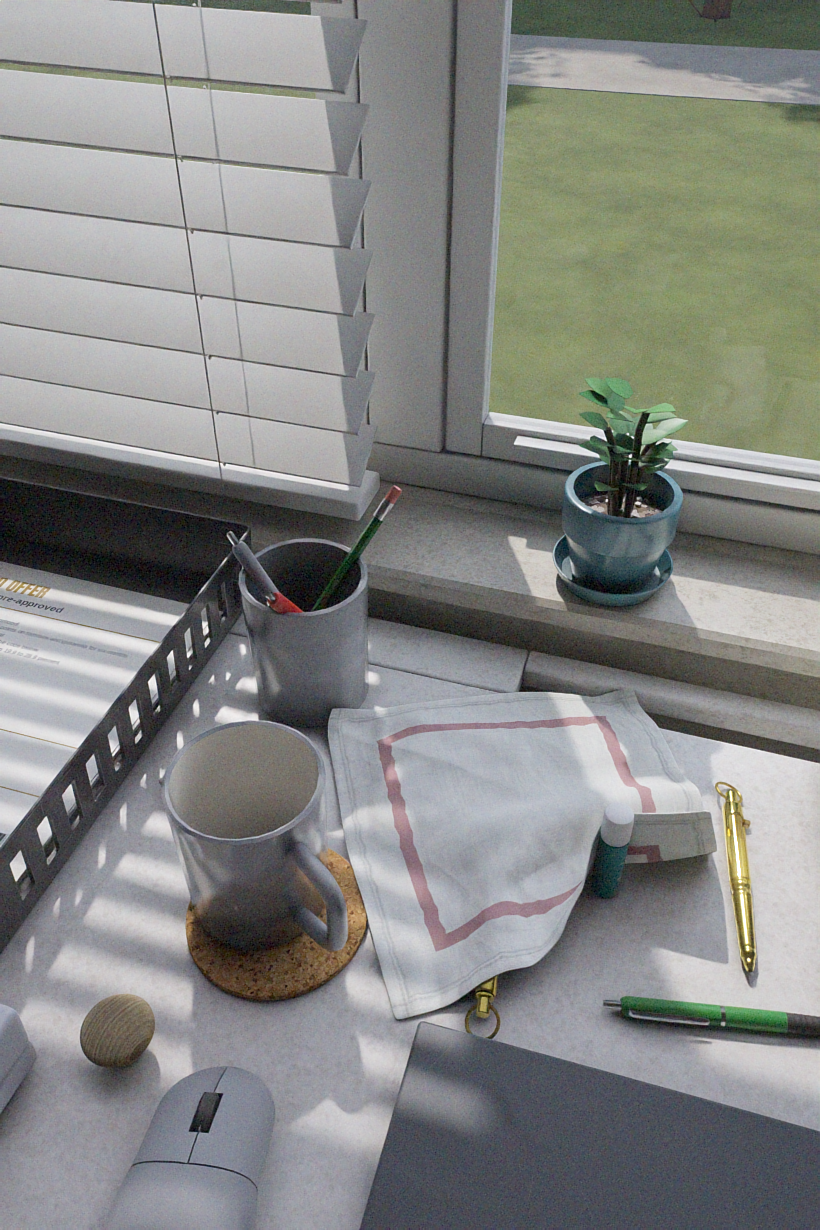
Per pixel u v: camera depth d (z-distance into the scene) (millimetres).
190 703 692
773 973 538
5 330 792
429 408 777
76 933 556
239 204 654
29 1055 487
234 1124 446
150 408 791
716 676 729
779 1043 509
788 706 691
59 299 747
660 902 571
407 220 692
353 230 633
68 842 585
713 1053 505
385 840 595
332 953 539
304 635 618
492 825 588
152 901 571
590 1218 430
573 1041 509
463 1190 438
